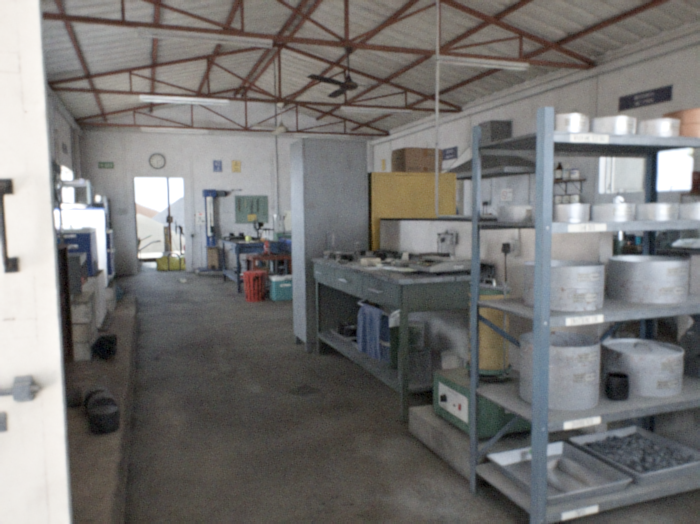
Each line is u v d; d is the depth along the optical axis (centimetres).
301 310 507.6
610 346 251.1
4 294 107.5
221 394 386.8
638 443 257.8
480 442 266.6
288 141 1263.9
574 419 207.2
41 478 112.3
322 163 489.3
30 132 106.8
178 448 298.0
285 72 999.0
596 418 210.6
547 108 191.6
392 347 367.8
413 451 290.2
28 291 108.8
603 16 582.3
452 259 336.1
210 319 666.8
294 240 520.8
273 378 422.8
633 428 273.4
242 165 1233.6
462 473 262.6
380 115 1141.9
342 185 497.1
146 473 269.7
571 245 280.4
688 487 230.2
